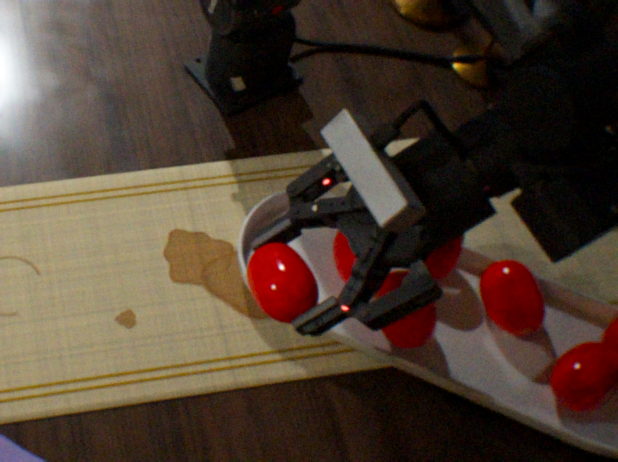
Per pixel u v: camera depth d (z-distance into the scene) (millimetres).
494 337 886
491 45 1072
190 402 857
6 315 898
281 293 742
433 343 880
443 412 860
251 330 899
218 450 832
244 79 1036
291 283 743
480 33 1136
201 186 991
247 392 864
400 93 1077
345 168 693
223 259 942
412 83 1086
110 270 930
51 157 1007
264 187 993
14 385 858
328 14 1144
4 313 899
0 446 824
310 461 830
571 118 625
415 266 724
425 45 1121
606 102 628
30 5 1133
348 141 696
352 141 694
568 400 825
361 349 867
